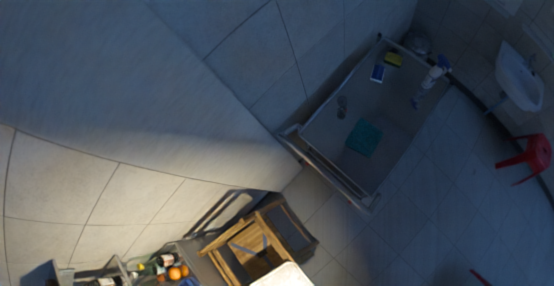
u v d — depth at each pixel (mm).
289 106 945
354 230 1531
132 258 805
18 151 194
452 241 1231
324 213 1639
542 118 703
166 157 501
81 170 363
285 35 596
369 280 1368
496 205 1144
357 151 897
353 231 1531
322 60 864
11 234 200
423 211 1398
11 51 96
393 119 885
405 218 1432
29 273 272
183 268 959
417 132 834
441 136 1503
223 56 494
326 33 737
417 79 895
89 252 527
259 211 1136
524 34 548
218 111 537
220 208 1199
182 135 495
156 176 603
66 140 252
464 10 909
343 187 759
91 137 297
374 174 848
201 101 469
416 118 852
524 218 951
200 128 529
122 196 530
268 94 760
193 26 376
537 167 733
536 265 670
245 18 453
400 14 1155
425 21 1325
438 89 848
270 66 655
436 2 1078
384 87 937
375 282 1347
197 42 412
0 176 158
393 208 1486
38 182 263
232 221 1581
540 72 561
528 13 419
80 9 159
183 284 926
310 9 580
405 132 852
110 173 446
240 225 953
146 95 346
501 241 1017
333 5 637
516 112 983
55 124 220
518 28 571
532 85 641
